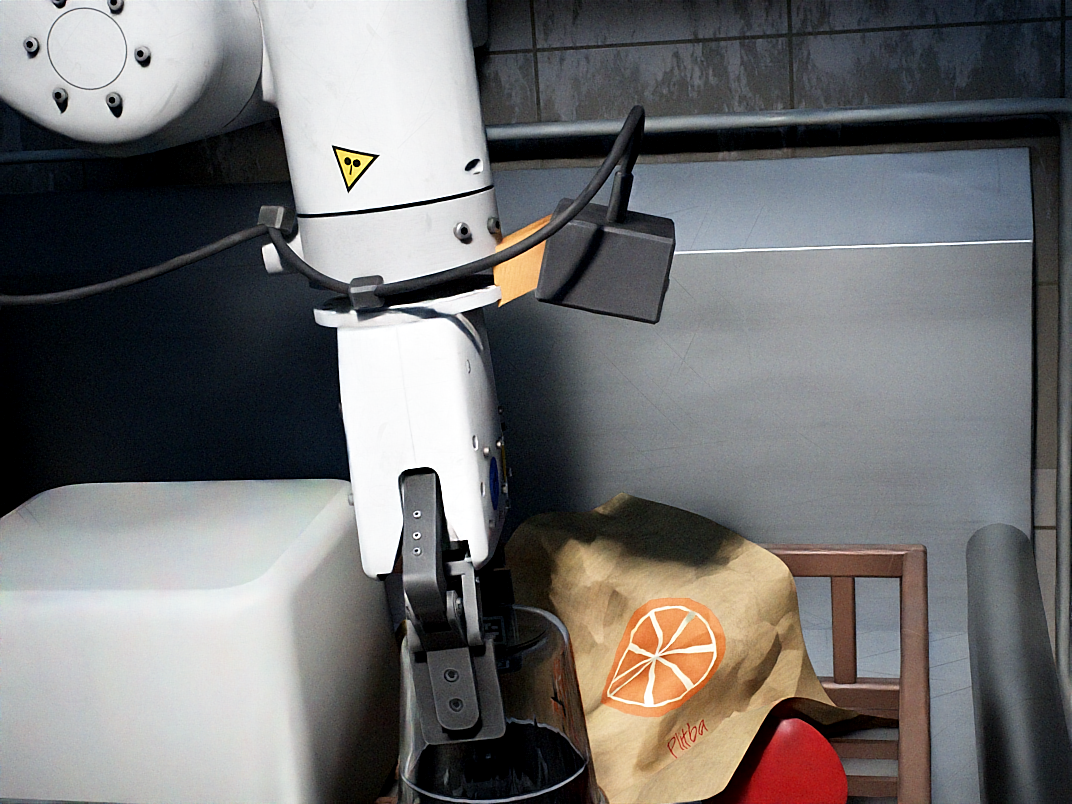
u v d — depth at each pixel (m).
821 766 0.797
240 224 1.060
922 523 0.997
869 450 0.992
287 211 0.636
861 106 0.981
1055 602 1.049
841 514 1.006
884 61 0.986
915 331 0.968
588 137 1.033
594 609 0.877
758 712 0.795
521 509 1.048
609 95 1.024
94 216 1.087
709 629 0.834
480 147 0.630
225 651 0.711
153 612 0.714
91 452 1.100
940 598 1.007
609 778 0.815
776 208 0.985
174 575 0.739
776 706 0.815
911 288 0.962
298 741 0.730
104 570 0.752
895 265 0.961
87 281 1.068
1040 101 0.945
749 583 0.848
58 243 1.082
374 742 0.829
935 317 0.964
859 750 0.850
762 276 0.978
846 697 0.889
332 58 0.600
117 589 0.727
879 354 0.976
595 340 1.009
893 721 0.851
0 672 0.730
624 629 0.869
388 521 0.623
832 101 0.998
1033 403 0.967
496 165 1.049
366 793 0.809
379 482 0.620
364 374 0.615
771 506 1.014
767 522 1.017
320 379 1.053
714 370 0.999
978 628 0.861
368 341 0.614
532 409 1.029
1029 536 0.986
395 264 0.614
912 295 0.963
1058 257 0.994
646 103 1.020
